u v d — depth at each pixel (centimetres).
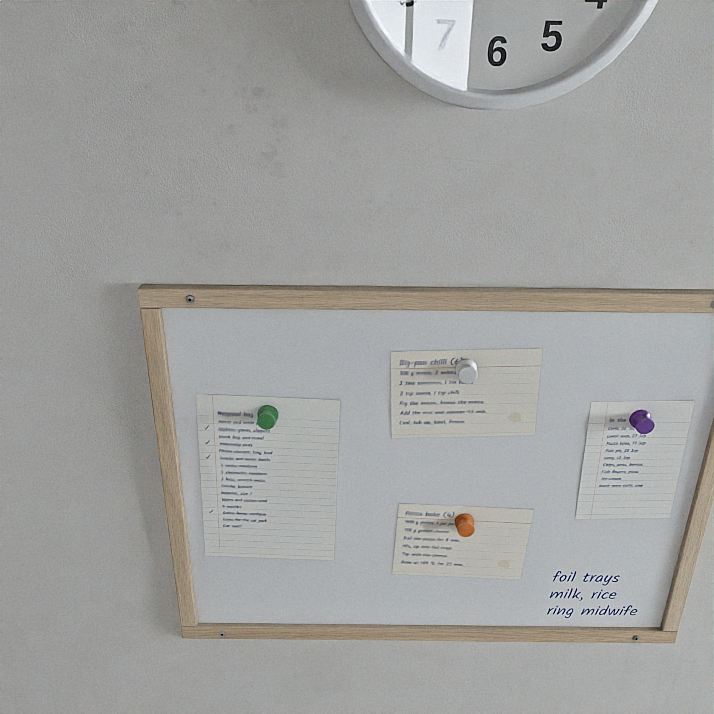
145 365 71.6
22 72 60.0
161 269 67.3
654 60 59.4
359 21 55.0
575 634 84.7
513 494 77.0
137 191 64.2
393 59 55.9
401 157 62.8
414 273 67.4
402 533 79.2
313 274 67.5
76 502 78.8
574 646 87.7
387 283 67.8
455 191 64.1
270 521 78.6
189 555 80.4
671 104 60.8
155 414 72.2
